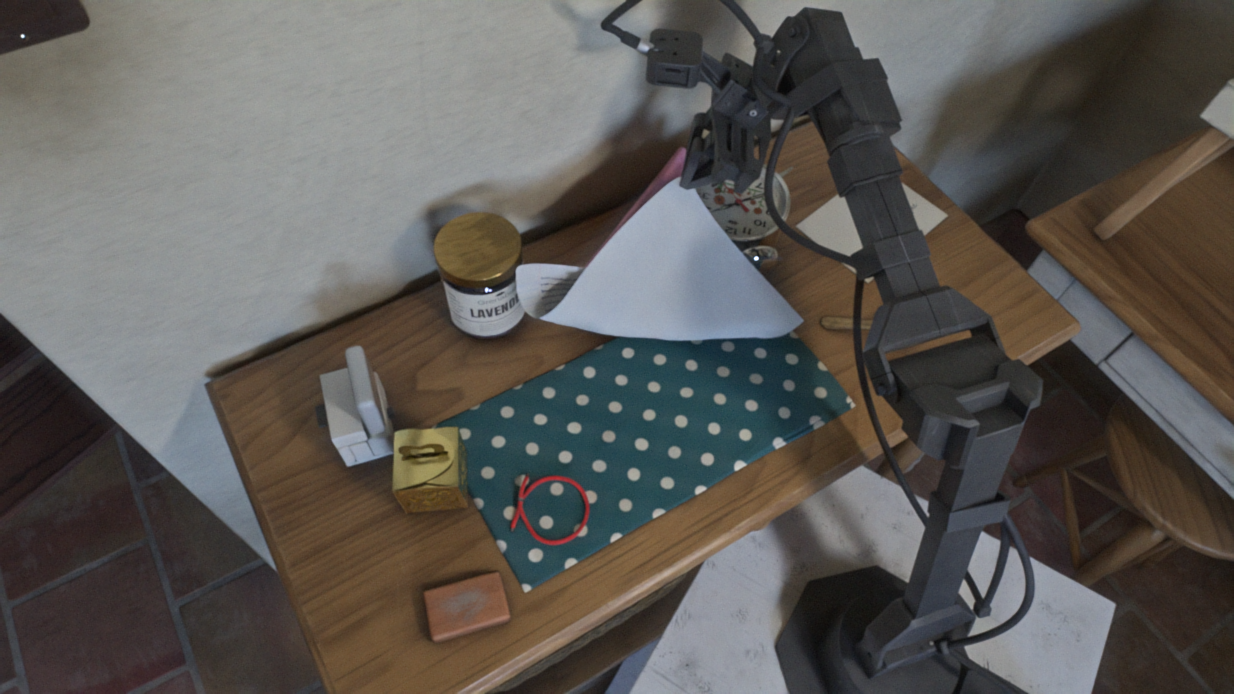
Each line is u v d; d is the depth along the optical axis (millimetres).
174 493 1588
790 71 705
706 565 948
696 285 886
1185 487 1184
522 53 780
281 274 833
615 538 789
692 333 891
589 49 822
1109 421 1247
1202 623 1530
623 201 1056
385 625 741
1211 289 994
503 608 736
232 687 1410
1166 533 1165
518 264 829
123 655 1429
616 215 1007
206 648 1441
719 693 875
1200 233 1041
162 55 601
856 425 866
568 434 846
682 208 867
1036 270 1101
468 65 757
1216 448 983
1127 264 1009
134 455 1627
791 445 851
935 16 1113
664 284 882
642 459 834
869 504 995
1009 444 599
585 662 1263
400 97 744
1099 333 1062
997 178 1713
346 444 785
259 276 819
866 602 851
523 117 846
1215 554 1143
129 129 631
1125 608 1541
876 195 650
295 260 829
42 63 561
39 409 1341
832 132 669
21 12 519
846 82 651
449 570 769
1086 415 1756
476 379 878
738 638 906
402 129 773
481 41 744
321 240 827
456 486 750
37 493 1273
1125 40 1518
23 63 555
